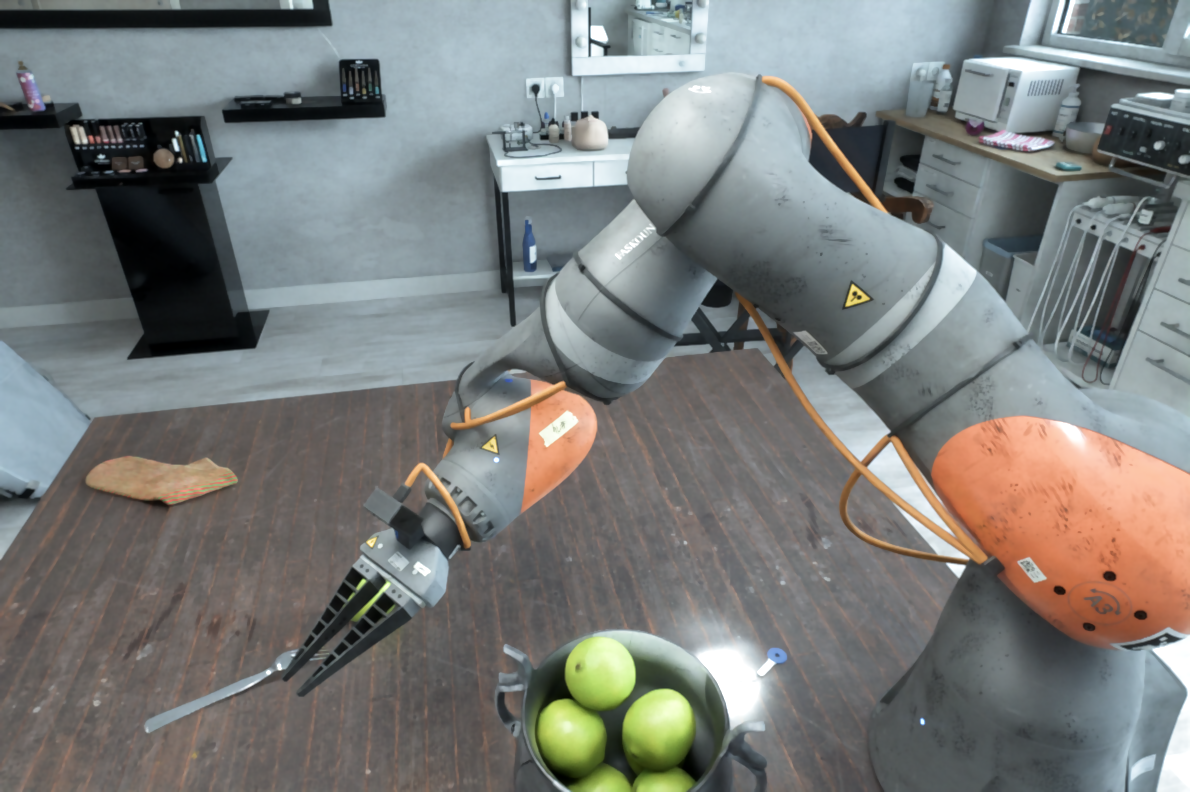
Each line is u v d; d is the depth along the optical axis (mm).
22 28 2970
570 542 1130
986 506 578
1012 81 3239
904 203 2819
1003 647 694
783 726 867
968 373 580
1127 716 672
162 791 807
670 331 736
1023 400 564
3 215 3305
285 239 3586
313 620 1003
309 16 3138
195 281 3219
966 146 3225
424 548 806
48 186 3285
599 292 706
